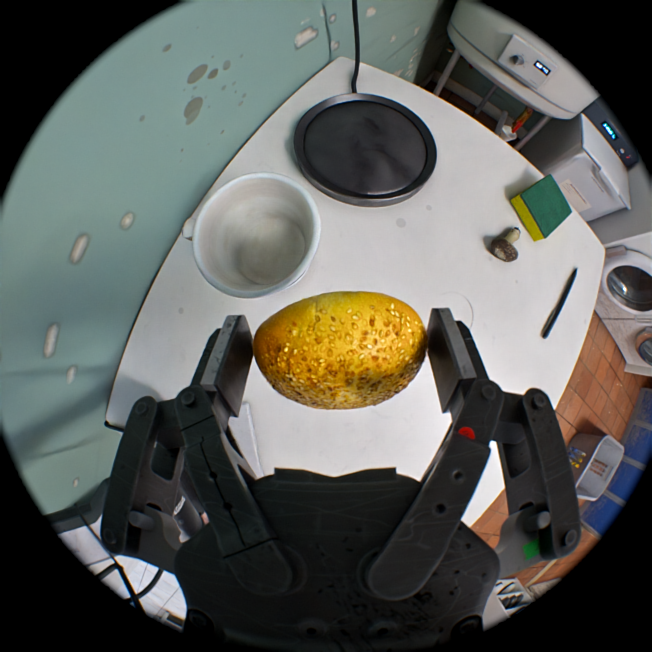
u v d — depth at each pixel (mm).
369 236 315
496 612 669
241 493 52
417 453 315
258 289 217
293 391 101
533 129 643
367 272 315
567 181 656
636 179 405
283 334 94
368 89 314
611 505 739
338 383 92
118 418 316
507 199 314
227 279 225
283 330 94
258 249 293
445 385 92
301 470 63
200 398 79
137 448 63
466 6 281
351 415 315
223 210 229
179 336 315
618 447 799
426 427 315
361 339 87
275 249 293
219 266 233
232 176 315
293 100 315
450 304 315
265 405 315
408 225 315
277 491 58
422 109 314
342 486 59
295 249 293
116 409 316
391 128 298
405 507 53
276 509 54
